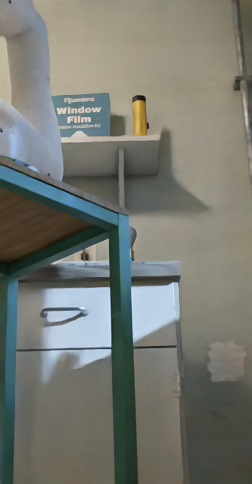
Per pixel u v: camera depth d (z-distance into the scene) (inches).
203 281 99.65
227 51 113.26
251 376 94.92
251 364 95.49
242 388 94.36
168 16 115.70
